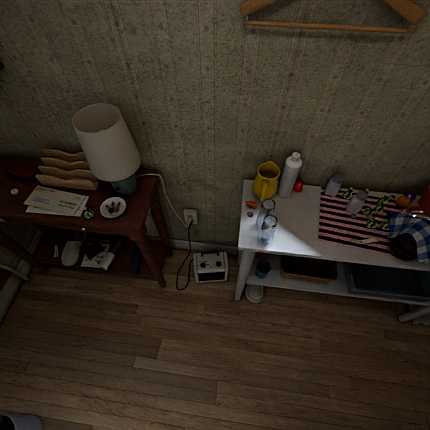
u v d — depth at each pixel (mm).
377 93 821
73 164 1167
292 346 1565
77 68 888
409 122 886
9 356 1554
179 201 1445
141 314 1672
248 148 1072
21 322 1656
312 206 1116
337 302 1694
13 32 819
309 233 1047
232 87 869
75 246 1681
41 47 846
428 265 967
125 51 820
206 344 1574
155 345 1575
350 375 1477
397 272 1445
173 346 1571
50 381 1484
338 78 800
